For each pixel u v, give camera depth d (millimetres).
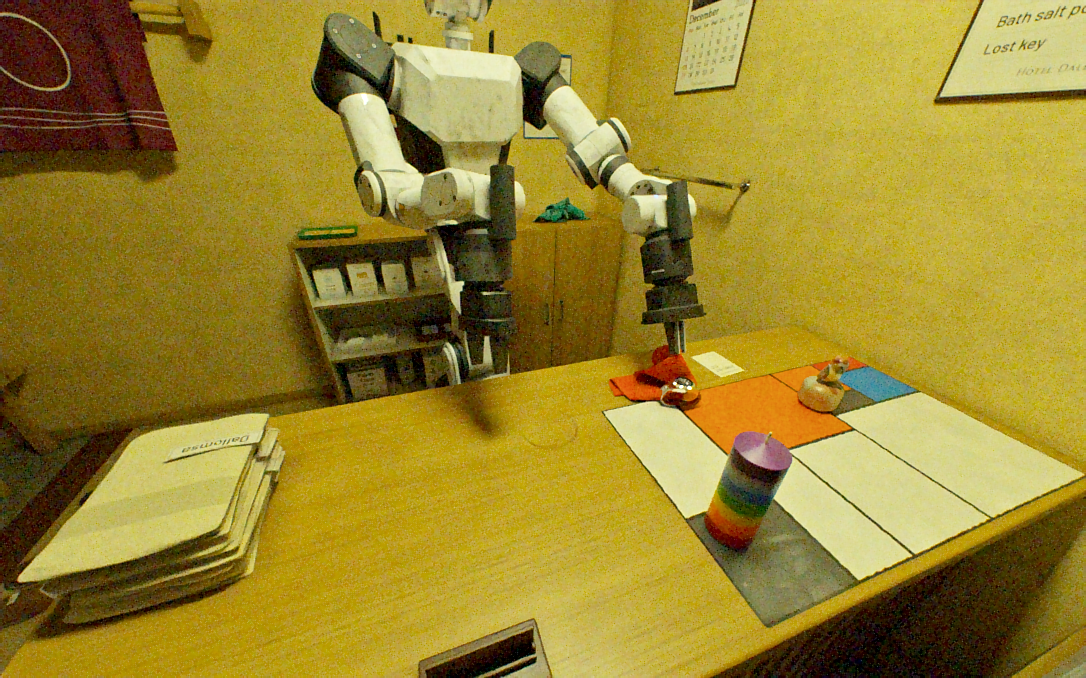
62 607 407
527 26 1533
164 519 398
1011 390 677
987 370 702
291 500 527
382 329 1874
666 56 1357
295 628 393
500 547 472
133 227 1438
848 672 1014
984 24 637
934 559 467
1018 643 719
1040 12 582
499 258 539
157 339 1644
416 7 1396
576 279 1817
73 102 1193
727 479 447
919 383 802
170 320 1626
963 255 708
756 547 477
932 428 675
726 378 805
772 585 437
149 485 435
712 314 1338
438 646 381
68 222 1372
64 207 1350
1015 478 579
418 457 599
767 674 690
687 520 508
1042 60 587
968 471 590
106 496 422
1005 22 616
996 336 684
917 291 782
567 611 411
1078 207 580
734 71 1100
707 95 1211
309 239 1426
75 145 1232
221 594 420
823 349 920
